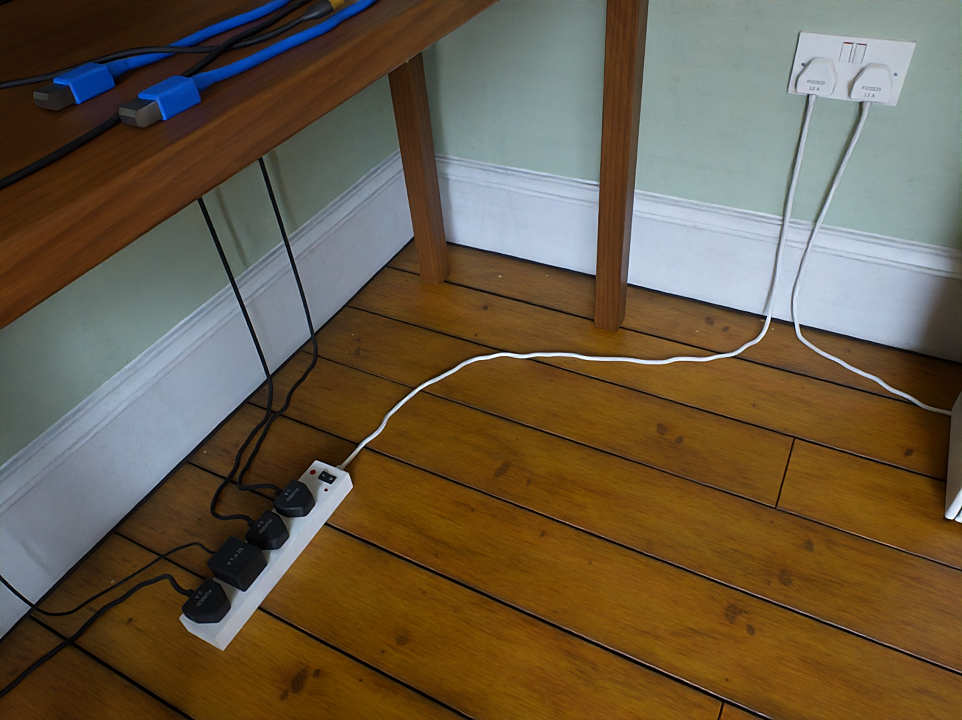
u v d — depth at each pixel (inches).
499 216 56.35
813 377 46.31
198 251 41.99
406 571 37.61
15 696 33.93
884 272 44.60
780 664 32.70
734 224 47.56
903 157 40.71
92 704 33.42
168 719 32.68
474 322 52.71
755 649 33.30
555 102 48.80
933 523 37.60
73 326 36.05
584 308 53.08
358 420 46.06
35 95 13.19
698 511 39.17
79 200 10.73
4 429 34.22
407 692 32.90
